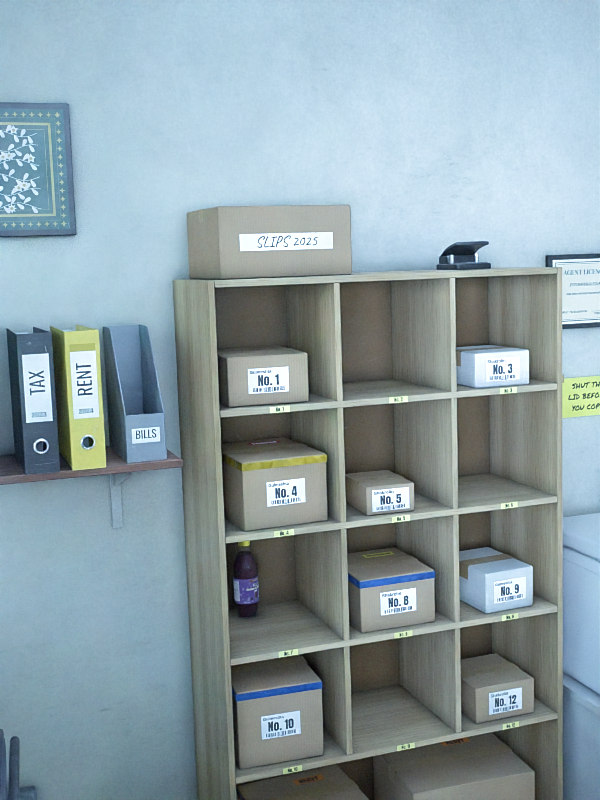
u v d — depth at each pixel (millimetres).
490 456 3093
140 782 2854
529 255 3080
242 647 2587
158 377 2748
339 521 2576
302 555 2862
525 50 3002
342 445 2550
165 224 2711
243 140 2755
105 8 2602
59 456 2589
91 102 2615
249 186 2774
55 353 2554
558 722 2853
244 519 2509
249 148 2763
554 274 2710
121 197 2665
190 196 2724
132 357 2701
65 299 2646
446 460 2686
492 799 2834
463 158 2974
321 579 2731
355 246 2893
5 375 2618
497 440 3048
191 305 2552
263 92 2759
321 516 2584
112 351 2559
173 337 2750
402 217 2931
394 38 2865
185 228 2729
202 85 2703
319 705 2628
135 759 2842
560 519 2784
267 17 2741
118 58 2625
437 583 2788
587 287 3137
